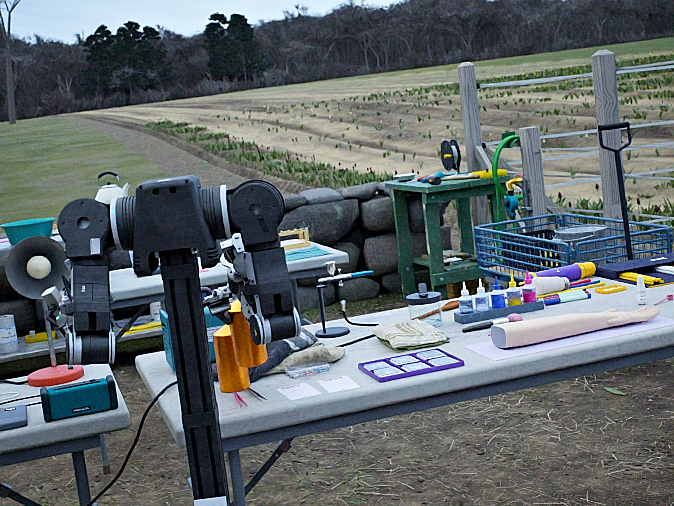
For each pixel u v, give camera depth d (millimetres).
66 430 2188
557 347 2319
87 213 1810
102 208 1812
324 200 6924
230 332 2180
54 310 2027
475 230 5610
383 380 2204
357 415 2181
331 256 4213
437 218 6364
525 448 3806
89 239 1801
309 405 2123
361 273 2739
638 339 2349
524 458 3705
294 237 6883
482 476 3579
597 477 3441
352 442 4105
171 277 1838
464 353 2369
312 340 2465
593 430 3915
